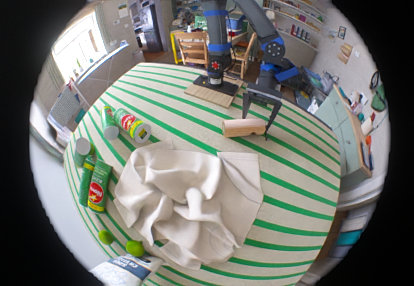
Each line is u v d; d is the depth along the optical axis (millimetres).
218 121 374
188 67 572
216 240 199
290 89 1763
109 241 126
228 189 268
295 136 343
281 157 307
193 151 321
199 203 202
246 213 234
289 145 326
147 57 2684
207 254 161
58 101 326
